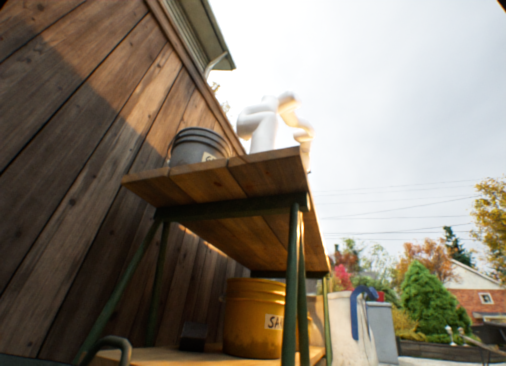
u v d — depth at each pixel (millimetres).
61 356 569
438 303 6819
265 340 692
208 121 1479
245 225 930
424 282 7375
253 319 714
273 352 693
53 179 600
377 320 3853
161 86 1067
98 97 751
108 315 581
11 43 539
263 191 682
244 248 1216
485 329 3443
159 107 1038
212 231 1030
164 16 1120
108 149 767
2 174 505
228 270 1505
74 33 696
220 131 1633
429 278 7466
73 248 628
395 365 3396
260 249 1205
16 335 493
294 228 575
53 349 555
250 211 695
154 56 1040
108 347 687
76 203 649
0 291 478
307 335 548
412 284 7634
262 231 971
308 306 1558
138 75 933
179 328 996
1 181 502
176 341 969
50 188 591
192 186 695
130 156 852
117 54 844
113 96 807
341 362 1311
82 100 699
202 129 837
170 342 933
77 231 643
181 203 807
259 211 689
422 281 7473
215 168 603
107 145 765
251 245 1158
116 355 501
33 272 538
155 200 806
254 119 818
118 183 790
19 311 504
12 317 491
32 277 535
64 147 635
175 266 1022
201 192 723
